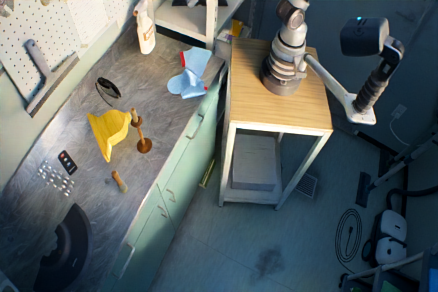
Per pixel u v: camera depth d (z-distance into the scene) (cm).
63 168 84.8
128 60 109.4
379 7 130.4
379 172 186.2
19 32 58.1
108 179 83.1
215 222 166.0
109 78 104.3
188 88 102.7
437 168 144.9
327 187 181.1
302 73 84.1
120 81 103.8
